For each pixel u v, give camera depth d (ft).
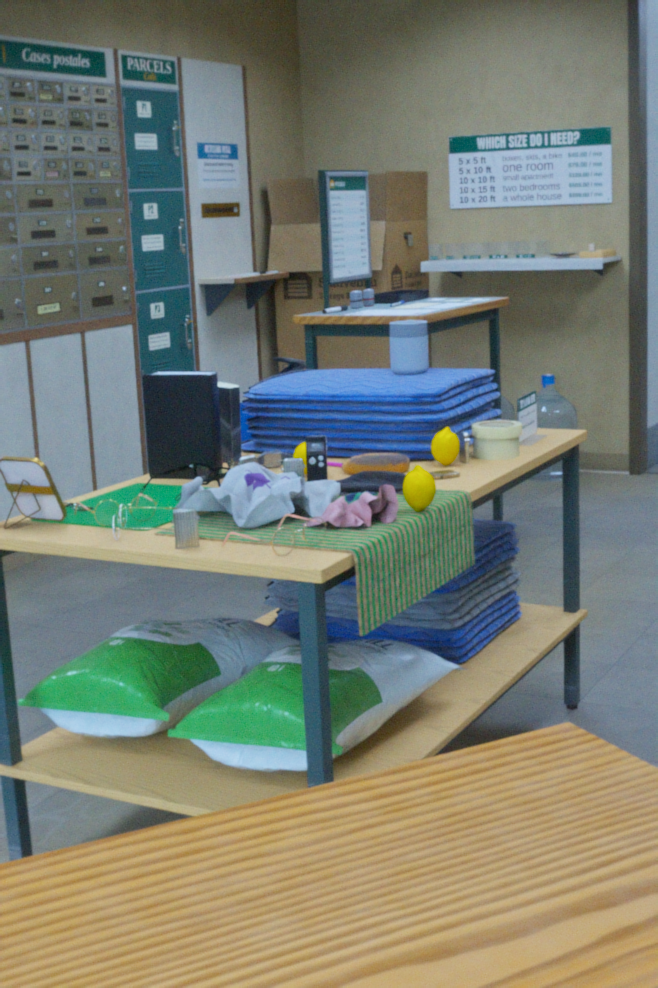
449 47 20.575
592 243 20.146
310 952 2.962
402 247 20.547
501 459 9.674
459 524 8.455
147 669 8.303
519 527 17.555
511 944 2.955
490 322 16.778
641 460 20.534
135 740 8.717
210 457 9.374
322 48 21.589
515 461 9.598
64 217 16.927
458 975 2.844
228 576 15.805
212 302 19.805
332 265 15.859
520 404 10.158
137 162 18.186
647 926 3.000
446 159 20.976
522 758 3.960
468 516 8.577
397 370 10.327
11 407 16.289
